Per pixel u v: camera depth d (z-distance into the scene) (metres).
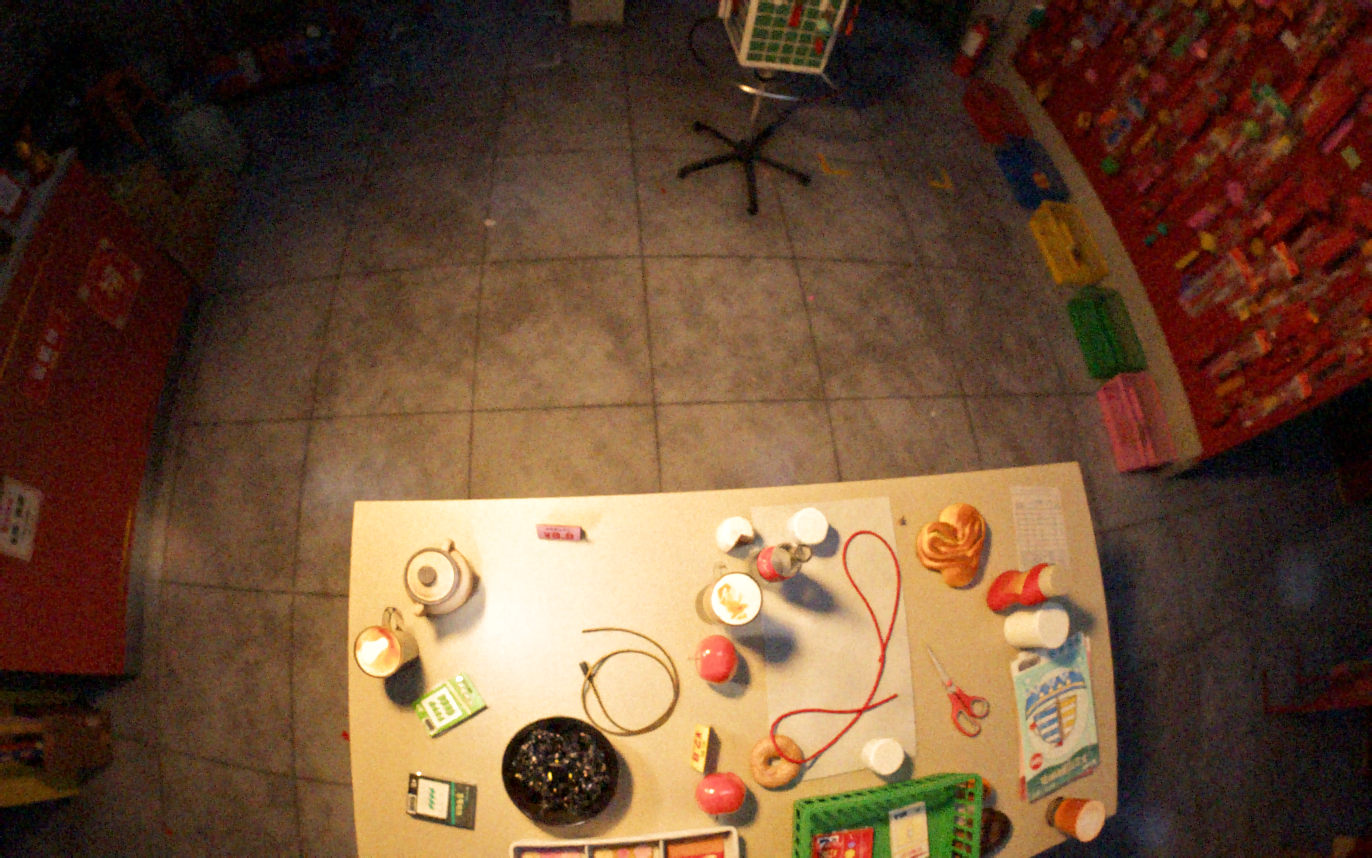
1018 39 2.253
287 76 2.302
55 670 1.016
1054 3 1.853
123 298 1.450
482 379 1.836
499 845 0.724
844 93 2.499
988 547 0.920
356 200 2.118
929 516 0.939
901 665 0.841
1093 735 0.764
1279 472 1.834
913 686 0.830
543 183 2.157
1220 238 1.306
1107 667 0.828
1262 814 1.157
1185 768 1.326
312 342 1.870
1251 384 1.268
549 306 1.944
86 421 1.288
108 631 1.287
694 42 2.594
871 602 0.880
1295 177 0.898
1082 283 2.096
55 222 1.081
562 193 2.139
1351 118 0.583
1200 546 1.681
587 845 0.716
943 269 2.096
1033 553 0.915
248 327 1.888
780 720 0.809
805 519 0.871
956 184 2.303
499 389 1.825
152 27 2.175
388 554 0.886
